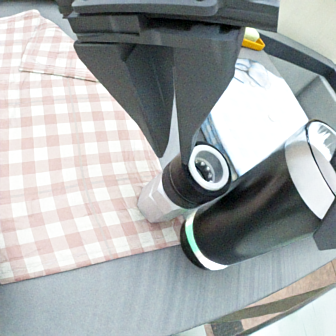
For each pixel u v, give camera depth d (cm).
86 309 17.9
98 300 18.6
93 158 24.1
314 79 82.1
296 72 76.7
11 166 20.4
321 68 77.3
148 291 20.5
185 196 18.1
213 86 9.9
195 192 17.3
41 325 15.8
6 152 20.7
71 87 26.9
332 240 13.2
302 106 87.6
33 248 18.2
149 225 23.2
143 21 8.8
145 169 25.8
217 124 29.0
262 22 7.5
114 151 25.4
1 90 23.1
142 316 19.3
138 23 8.5
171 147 28.7
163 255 22.6
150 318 19.4
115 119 27.2
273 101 37.6
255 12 7.3
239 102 33.2
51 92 25.5
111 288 19.5
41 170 21.4
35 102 24.2
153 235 22.9
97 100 27.5
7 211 18.6
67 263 18.8
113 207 22.7
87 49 10.1
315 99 82.8
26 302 16.2
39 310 16.3
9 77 24.1
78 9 8.4
